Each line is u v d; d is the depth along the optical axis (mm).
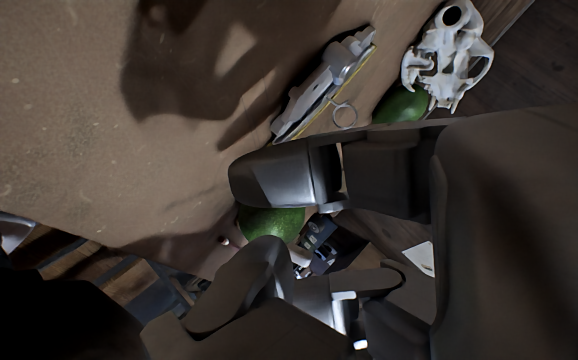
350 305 118
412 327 87
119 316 226
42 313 177
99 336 192
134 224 153
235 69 123
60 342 169
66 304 196
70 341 174
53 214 105
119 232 148
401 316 92
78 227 120
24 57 64
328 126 312
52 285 203
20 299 176
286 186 96
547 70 415
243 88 138
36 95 71
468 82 322
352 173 87
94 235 133
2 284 199
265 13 111
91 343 183
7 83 65
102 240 141
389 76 359
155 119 109
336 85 217
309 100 192
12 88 67
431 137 71
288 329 50
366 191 83
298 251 461
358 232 1312
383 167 75
